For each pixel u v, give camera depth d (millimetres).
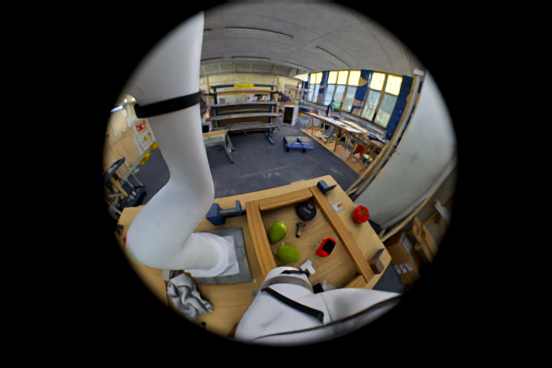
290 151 2264
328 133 4002
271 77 6326
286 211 383
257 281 177
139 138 1169
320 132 3886
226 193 1227
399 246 458
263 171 1651
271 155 2051
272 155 2055
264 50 2114
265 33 1115
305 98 7606
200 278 133
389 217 797
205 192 104
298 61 2961
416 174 446
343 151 2713
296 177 1621
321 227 335
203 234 197
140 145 1270
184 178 76
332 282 171
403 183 583
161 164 1417
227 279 159
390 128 2529
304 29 868
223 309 80
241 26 726
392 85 1719
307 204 388
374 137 1548
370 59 1087
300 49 1885
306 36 1131
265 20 628
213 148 2088
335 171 1866
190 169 72
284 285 66
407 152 475
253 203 334
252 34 1112
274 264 192
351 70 3123
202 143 75
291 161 1958
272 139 2692
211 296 103
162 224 54
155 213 53
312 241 293
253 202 337
